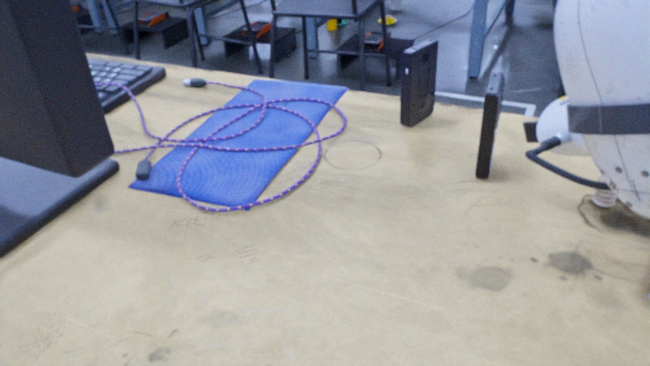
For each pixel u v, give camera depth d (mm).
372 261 462
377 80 2647
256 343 395
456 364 370
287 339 396
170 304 432
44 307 435
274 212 528
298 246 483
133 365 383
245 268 463
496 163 580
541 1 3629
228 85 782
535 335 386
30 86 409
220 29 3468
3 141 471
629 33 280
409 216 511
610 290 418
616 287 420
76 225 527
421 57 611
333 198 542
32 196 546
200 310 425
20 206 532
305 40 2562
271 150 620
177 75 840
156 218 530
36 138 444
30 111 427
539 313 403
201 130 677
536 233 480
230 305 428
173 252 485
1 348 401
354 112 699
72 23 415
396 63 2601
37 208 527
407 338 391
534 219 497
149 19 3191
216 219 523
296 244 486
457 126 653
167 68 868
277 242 490
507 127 645
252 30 2896
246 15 2606
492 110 504
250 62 2944
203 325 412
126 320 420
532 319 399
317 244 484
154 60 3059
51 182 567
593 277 431
